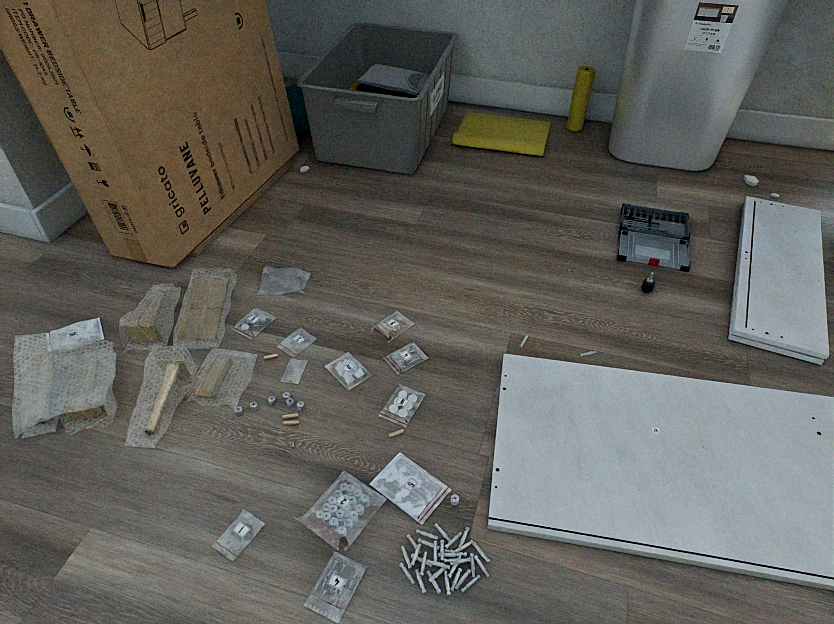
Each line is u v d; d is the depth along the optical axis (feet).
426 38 6.800
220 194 5.363
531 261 5.176
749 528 3.423
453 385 4.204
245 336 4.516
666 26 5.345
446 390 4.172
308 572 3.283
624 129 6.132
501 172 6.198
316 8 7.146
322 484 3.657
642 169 6.240
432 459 3.782
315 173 6.172
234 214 5.586
